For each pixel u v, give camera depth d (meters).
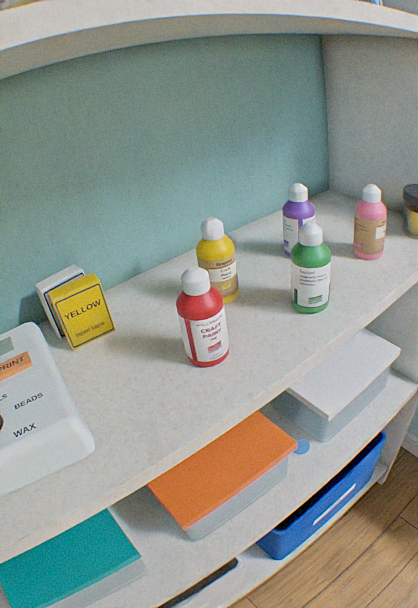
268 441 0.577
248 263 0.536
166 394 0.367
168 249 0.562
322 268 0.400
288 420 0.724
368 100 0.556
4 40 0.126
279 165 0.622
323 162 0.684
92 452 0.312
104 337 0.446
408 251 0.516
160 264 0.563
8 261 0.425
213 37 0.451
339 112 0.615
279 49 0.519
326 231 0.586
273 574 0.830
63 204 0.440
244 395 0.355
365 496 0.971
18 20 0.124
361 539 0.866
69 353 0.430
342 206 0.655
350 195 0.690
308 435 0.689
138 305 0.488
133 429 0.336
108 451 0.319
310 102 0.603
